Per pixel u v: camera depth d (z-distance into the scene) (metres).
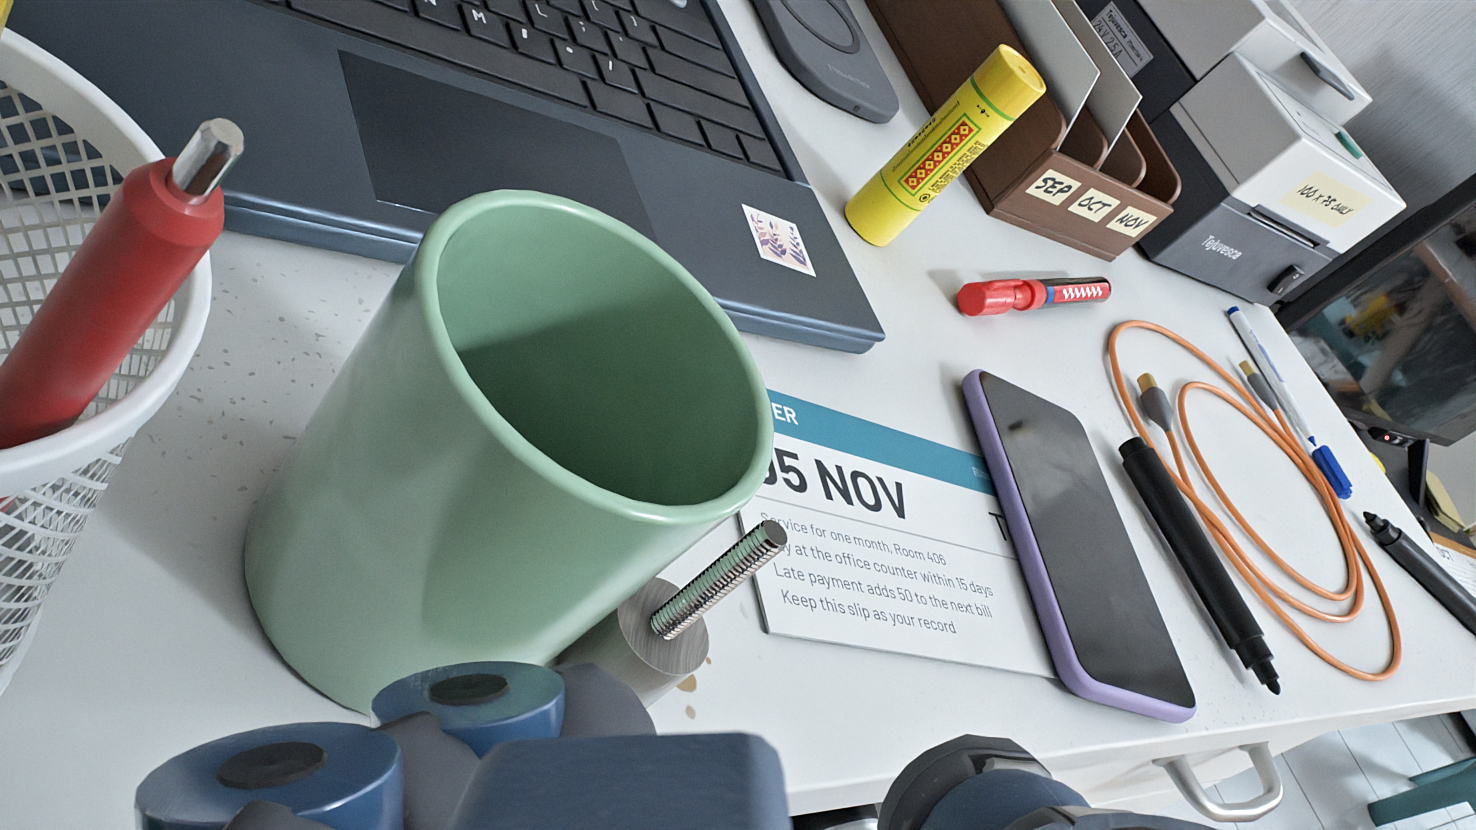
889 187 0.518
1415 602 0.716
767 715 0.318
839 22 0.658
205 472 0.256
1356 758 2.344
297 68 0.330
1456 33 1.148
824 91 0.595
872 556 0.388
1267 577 0.579
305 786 0.104
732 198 0.443
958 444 0.475
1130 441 0.554
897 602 0.382
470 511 0.197
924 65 0.699
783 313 0.417
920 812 0.139
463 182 0.346
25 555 0.154
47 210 0.271
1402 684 0.622
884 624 0.370
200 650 0.232
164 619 0.232
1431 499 1.645
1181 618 0.507
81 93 0.167
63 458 0.134
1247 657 0.505
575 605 0.218
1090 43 0.660
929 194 0.517
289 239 0.305
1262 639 0.507
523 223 0.233
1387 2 1.072
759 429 0.232
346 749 0.112
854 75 0.623
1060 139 0.625
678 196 0.419
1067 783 0.648
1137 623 0.451
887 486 0.419
